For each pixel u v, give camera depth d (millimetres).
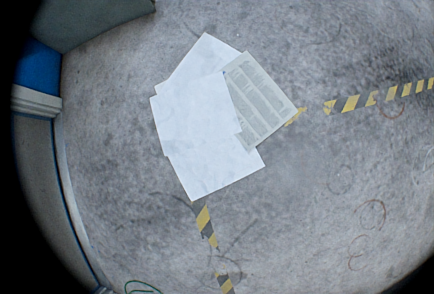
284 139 702
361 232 660
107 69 731
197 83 717
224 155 695
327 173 689
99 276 613
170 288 628
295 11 758
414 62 743
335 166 692
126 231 657
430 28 772
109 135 701
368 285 621
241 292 631
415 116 713
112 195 674
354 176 687
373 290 615
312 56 736
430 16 784
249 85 721
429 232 644
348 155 696
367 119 711
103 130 703
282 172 690
